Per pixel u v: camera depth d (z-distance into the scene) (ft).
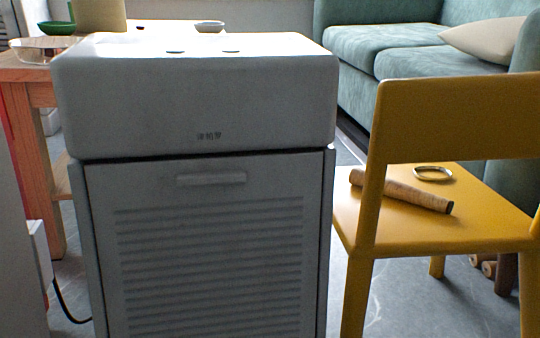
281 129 1.672
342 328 2.219
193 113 1.593
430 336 2.826
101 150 1.592
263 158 1.705
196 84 1.556
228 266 1.869
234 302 1.945
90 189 1.641
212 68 1.547
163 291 1.862
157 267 1.814
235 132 1.646
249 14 6.882
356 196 2.516
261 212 1.792
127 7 6.586
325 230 1.880
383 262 3.496
